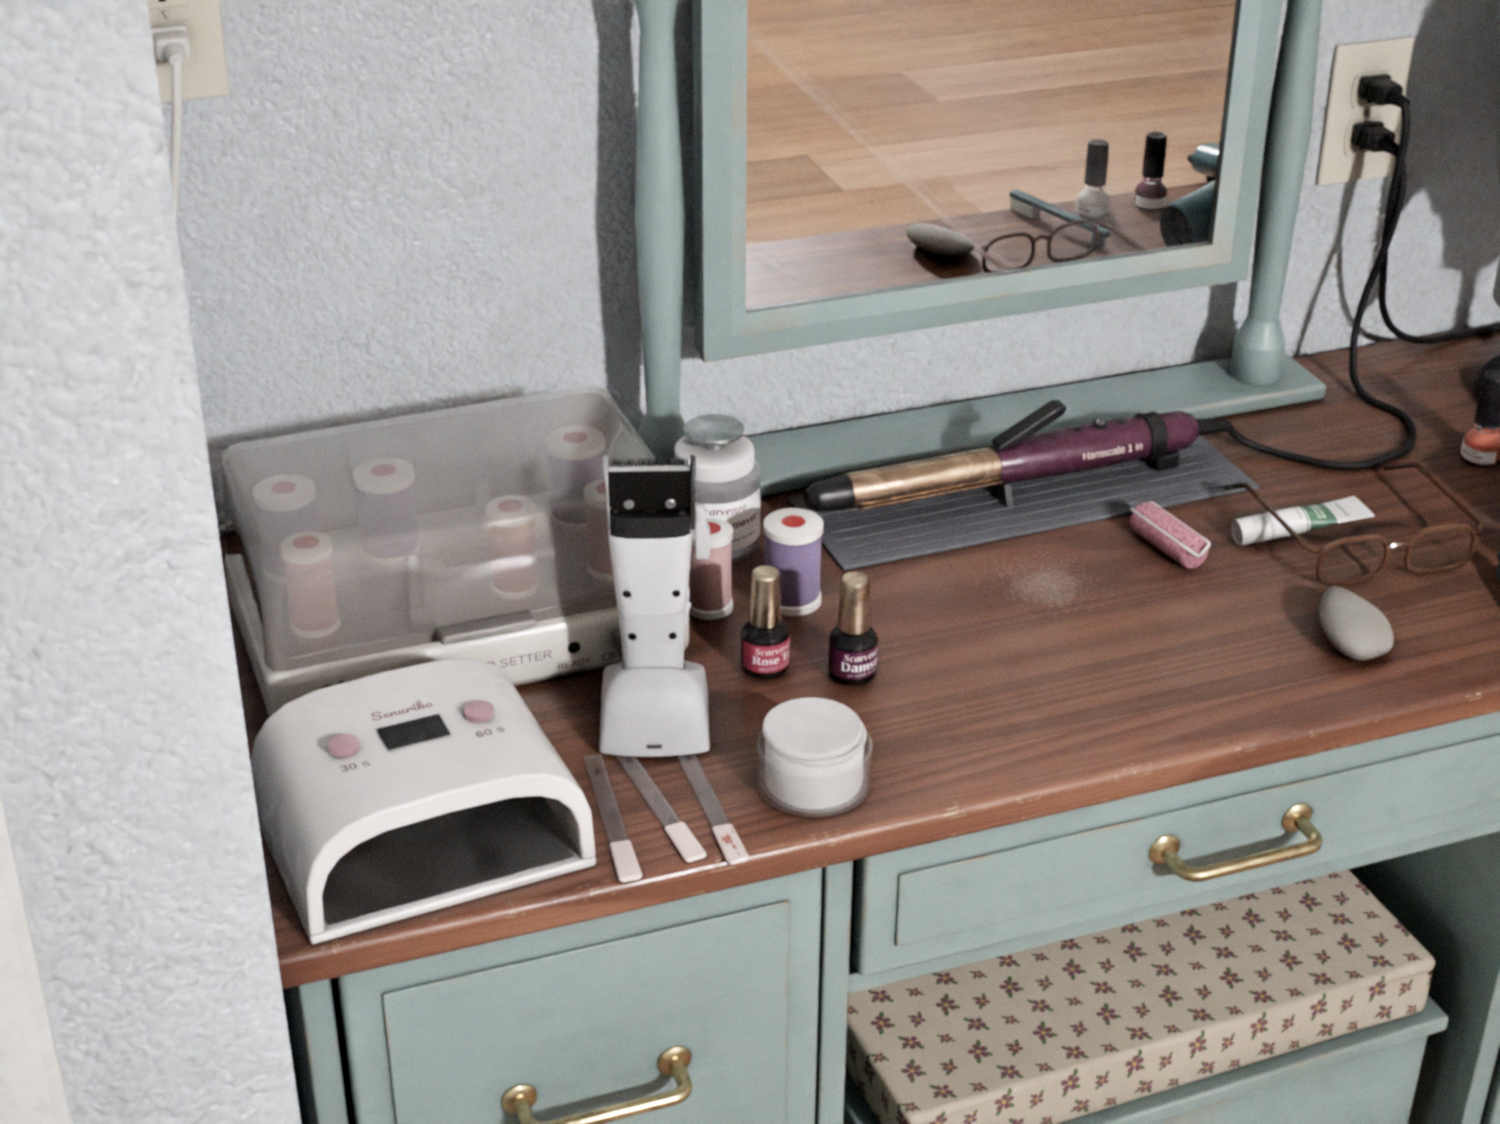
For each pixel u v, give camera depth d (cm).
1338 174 175.9
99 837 81.8
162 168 70.3
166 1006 86.7
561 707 139.2
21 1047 83.2
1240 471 165.0
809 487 155.6
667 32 144.0
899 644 145.5
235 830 83.7
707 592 146.9
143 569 77.0
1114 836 138.0
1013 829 135.0
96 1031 86.2
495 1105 131.2
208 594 78.4
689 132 155.5
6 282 70.4
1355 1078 164.1
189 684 79.9
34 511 74.6
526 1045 129.7
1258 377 174.3
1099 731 137.4
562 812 126.8
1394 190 171.2
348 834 117.5
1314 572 153.5
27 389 72.4
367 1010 124.6
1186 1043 154.2
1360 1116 166.7
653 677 133.5
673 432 158.6
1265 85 161.5
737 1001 133.8
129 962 85.1
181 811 82.5
